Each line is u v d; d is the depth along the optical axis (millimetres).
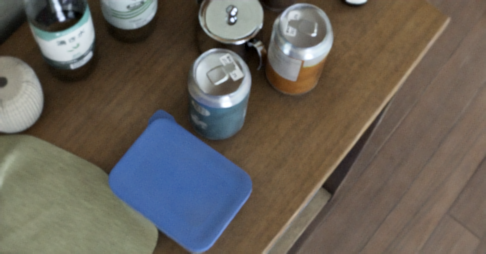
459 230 1883
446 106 2007
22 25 1007
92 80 983
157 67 994
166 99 978
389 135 1967
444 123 1988
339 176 1716
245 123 972
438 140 1970
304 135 971
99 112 967
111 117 965
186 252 908
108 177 919
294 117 979
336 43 1022
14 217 909
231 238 917
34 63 987
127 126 962
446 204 1907
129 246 905
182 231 841
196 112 891
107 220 915
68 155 941
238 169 869
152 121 896
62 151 943
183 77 991
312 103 987
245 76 850
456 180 1932
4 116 892
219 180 865
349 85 1000
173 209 850
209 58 859
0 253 892
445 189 1921
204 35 963
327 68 1007
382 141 1960
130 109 971
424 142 1965
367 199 1901
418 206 1901
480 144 1972
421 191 1916
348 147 969
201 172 867
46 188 925
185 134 881
